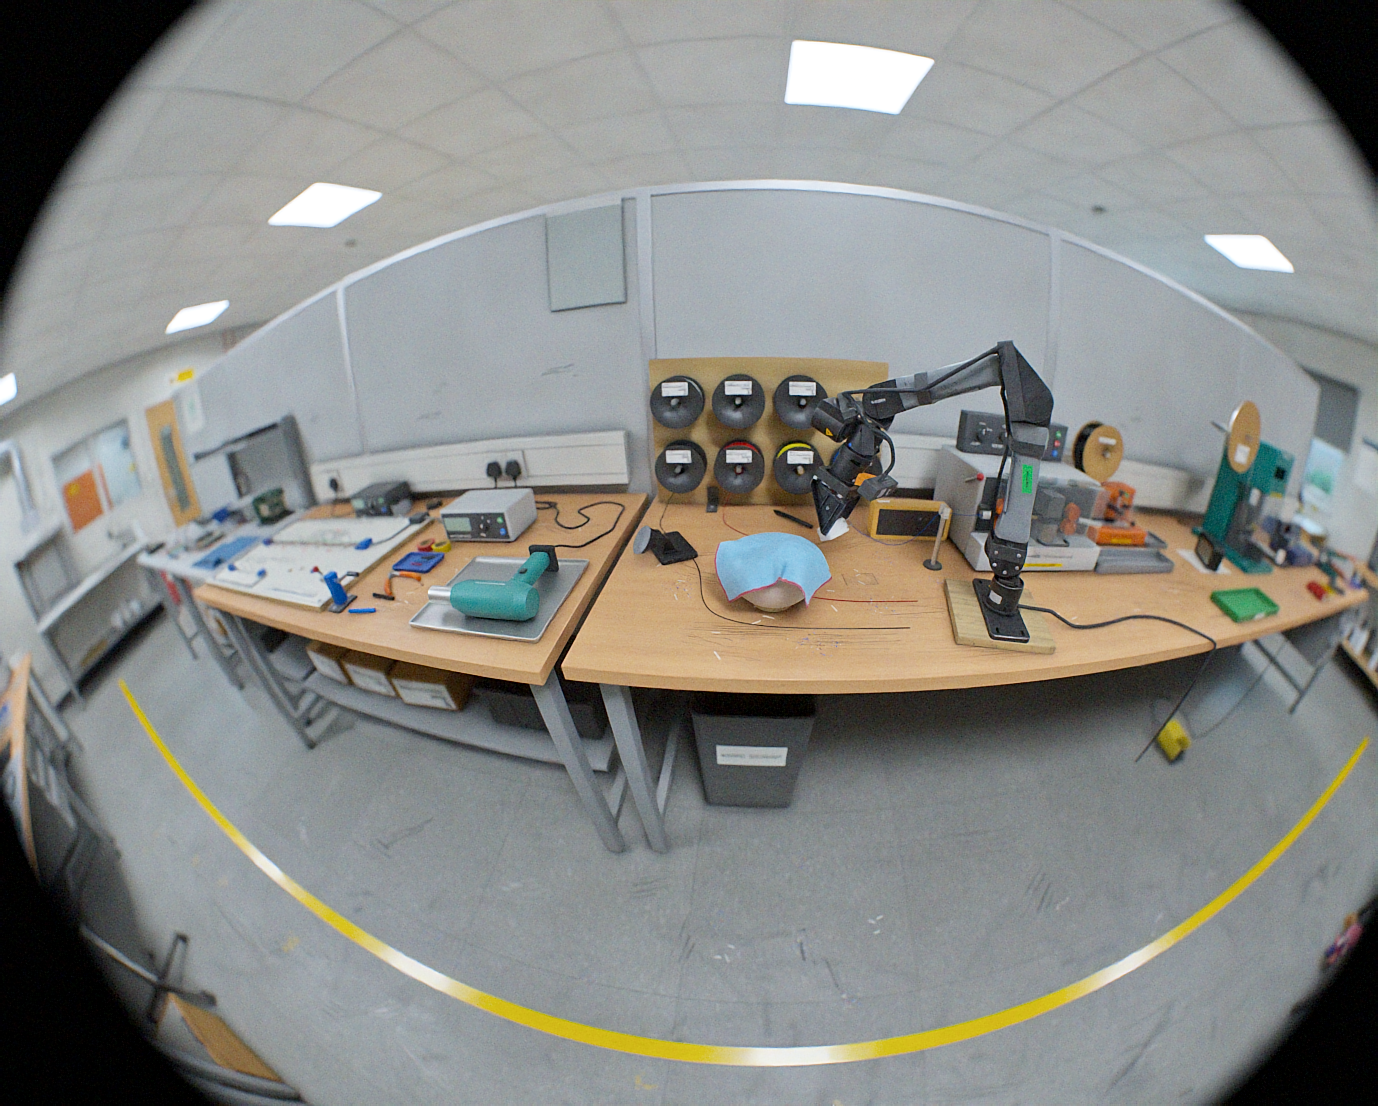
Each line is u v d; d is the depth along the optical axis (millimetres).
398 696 1239
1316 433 1066
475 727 1175
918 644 641
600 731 1157
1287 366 640
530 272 1003
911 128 1400
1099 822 888
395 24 337
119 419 1127
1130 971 388
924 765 1278
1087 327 897
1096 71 423
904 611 722
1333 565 554
